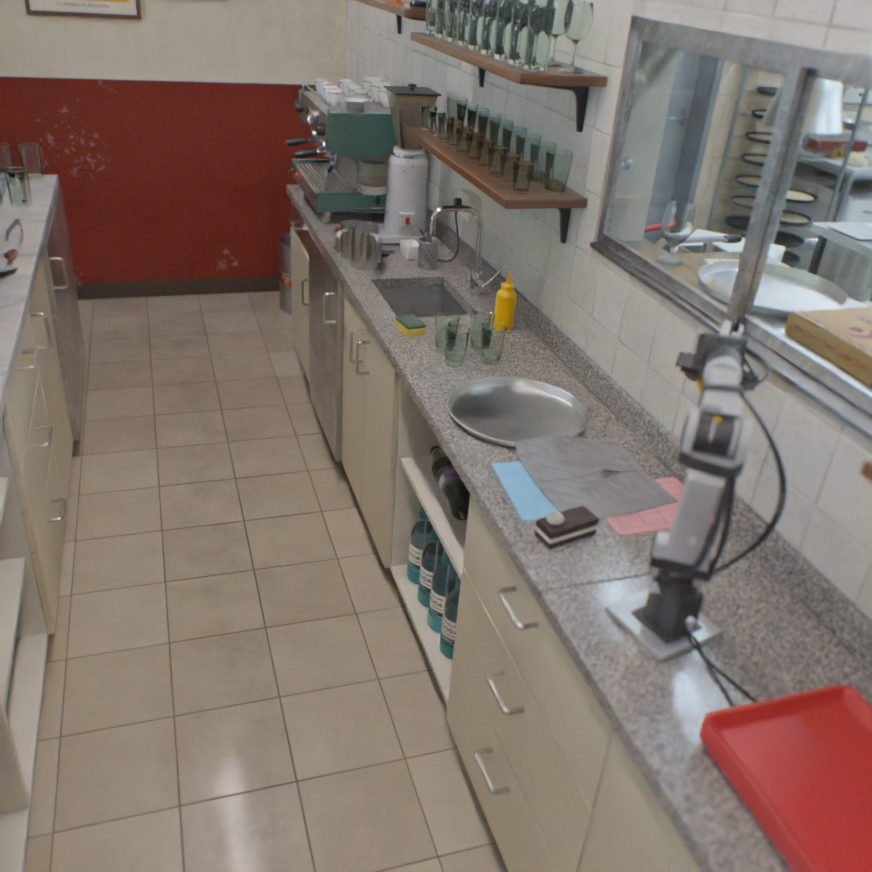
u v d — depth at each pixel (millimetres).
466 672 2100
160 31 4407
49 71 4349
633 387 2135
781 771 1210
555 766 1620
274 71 4664
